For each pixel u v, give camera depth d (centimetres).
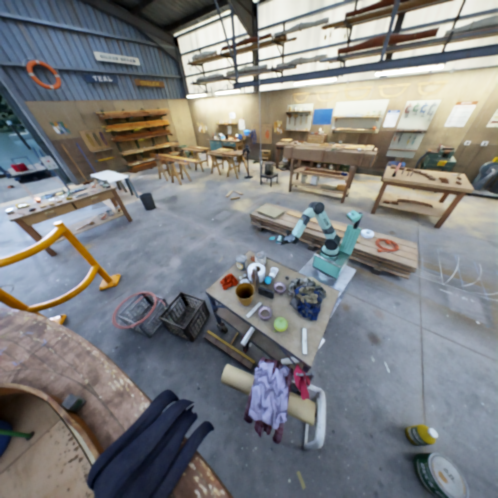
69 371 91.2
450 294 216.1
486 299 208.6
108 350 184.2
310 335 117.3
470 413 135.3
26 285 261.8
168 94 784.6
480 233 306.0
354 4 420.1
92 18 546.9
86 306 227.9
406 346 173.6
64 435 106.3
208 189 534.2
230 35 609.2
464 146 419.9
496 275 235.0
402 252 235.0
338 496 109.8
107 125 638.9
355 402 143.4
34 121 509.6
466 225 326.3
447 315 195.8
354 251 250.1
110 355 180.3
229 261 281.2
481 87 366.6
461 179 302.6
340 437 128.9
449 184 288.5
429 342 175.4
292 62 511.4
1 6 430.2
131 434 71.3
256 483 115.0
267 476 117.0
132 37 632.5
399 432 129.4
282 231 320.0
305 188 503.4
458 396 143.2
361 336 183.0
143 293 206.3
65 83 547.7
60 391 84.4
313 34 488.3
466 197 413.0
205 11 574.5
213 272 264.1
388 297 217.0
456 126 411.3
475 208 372.2
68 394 83.5
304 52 507.6
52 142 549.2
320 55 470.1
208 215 405.0
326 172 431.9
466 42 362.8
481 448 121.8
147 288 246.3
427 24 369.8
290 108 583.9
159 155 594.8
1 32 442.0
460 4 346.0
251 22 533.7
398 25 387.5
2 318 115.5
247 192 501.0
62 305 230.9
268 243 312.7
